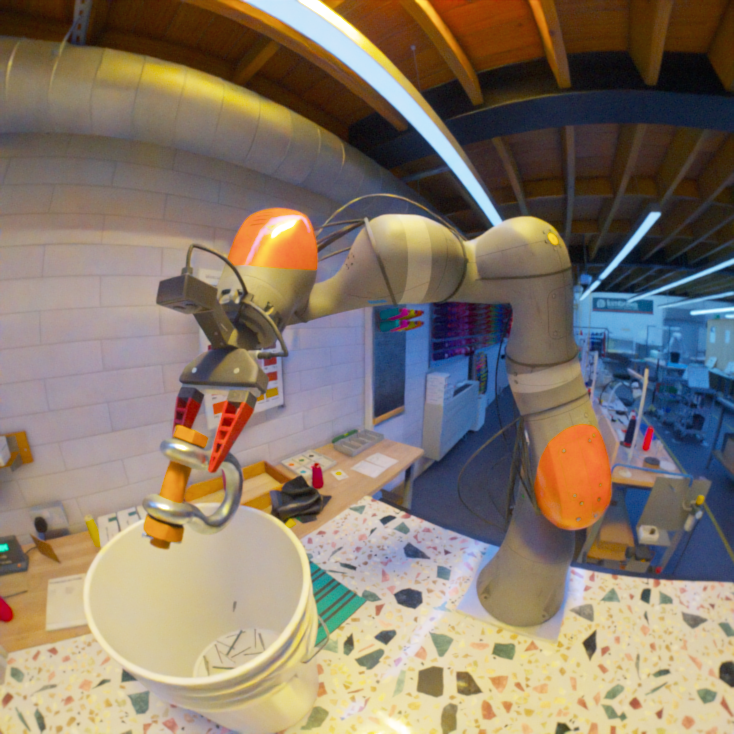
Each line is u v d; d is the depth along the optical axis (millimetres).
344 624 439
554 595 361
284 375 1310
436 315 2490
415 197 1430
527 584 383
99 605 147
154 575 285
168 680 91
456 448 3211
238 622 387
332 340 1548
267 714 149
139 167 675
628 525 1131
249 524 375
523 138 1122
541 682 208
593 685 142
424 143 1057
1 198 288
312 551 679
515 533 455
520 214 2216
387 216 347
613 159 999
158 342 844
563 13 278
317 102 1000
